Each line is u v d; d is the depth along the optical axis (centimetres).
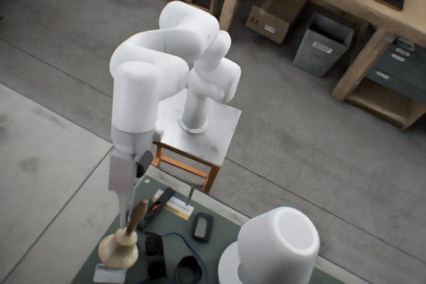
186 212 113.9
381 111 279.1
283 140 251.6
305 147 252.2
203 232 110.1
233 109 156.3
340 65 315.2
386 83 257.0
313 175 239.6
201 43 76.5
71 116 225.3
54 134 120.1
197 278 102.0
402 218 235.1
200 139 143.3
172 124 144.6
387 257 216.2
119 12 292.3
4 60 239.2
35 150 115.3
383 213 234.2
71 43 261.1
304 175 238.0
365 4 216.1
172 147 139.0
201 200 117.8
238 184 223.1
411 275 212.8
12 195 105.6
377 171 253.8
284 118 263.9
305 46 280.2
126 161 59.4
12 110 121.9
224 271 104.2
